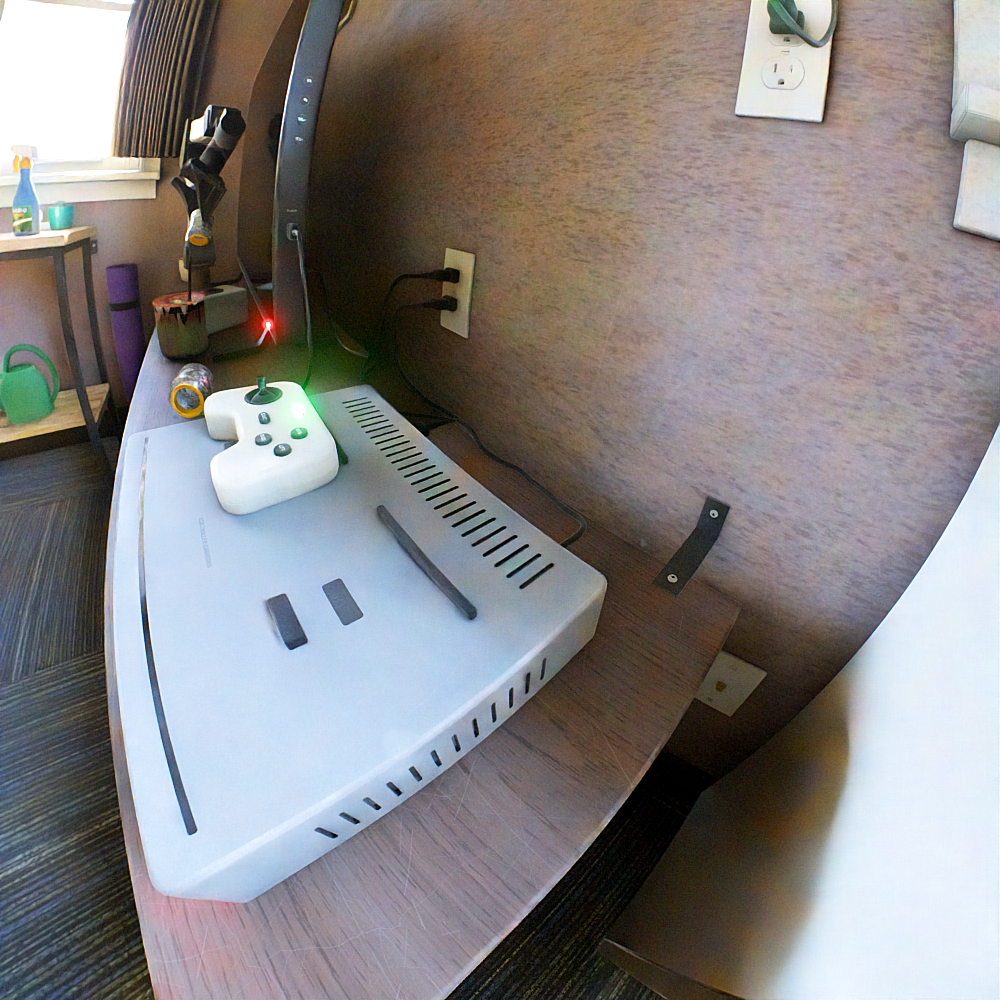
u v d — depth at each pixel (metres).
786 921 0.056
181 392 0.295
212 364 0.407
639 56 0.309
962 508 0.194
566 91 0.361
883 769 0.106
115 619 0.064
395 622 0.143
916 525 0.231
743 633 0.327
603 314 0.372
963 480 0.209
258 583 0.129
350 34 0.741
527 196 0.410
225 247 0.958
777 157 0.261
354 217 0.724
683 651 0.213
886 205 0.223
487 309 0.474
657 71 0.302
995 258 0.184
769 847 0.128
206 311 0.472
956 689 0.101
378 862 0.059
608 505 0.403
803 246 0.262
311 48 0.309
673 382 0.339
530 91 0.389
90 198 0.486
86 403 0.442
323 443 0.216
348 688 0.103
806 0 0.215
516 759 0.130
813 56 0.225
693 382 0.328
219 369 0.401
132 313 0.641
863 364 0.248
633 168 0.332
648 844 0.306
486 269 0.465
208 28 0.598
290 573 0.144
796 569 0.291
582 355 0.394
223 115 0.461
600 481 0.405
